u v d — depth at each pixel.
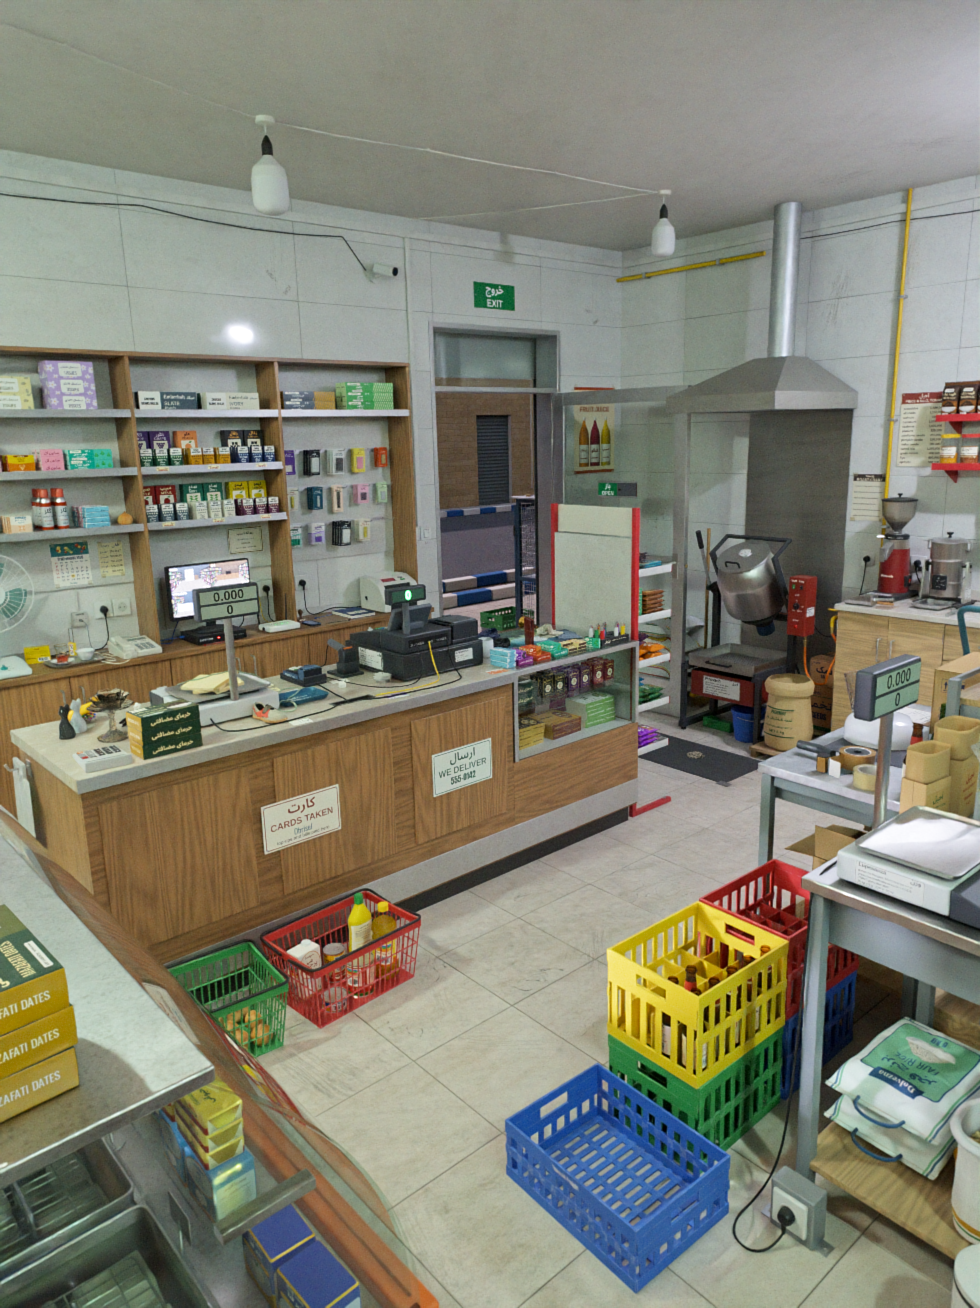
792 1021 2.589
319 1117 2.611
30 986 0.917
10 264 4.088
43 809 3.078
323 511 5.278
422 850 3.636
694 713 6.195
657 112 3.701
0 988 0.905
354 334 5.248
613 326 6.603
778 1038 2.567
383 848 3.497
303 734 3.161
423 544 5.796
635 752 4.429
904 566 5.205
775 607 5.543
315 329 5.086
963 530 5.138
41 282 4.177
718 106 3.655
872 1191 2.147
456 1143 2.503
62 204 4.185
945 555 4.936
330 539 5.337
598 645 4.160
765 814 3.050
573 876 3.972
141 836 2.863
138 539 4.496
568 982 3.211
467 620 3.834
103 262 4.331
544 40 3.000
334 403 5.022
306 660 4.978
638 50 3.098
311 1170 1.518
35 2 2.688
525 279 6.007
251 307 4.830
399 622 3.742
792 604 5.380
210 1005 3.039
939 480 5.189
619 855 4.156
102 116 3.616
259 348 4.892
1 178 4.019
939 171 4.714
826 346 5.545
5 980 0.918
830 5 2.819
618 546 4.330
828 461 5.644
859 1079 2.282
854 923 2.068
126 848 2.838
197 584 4.605
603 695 4.426
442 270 5.573
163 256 4.503
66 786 2.826
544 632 4.400
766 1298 2.049
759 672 5.436
